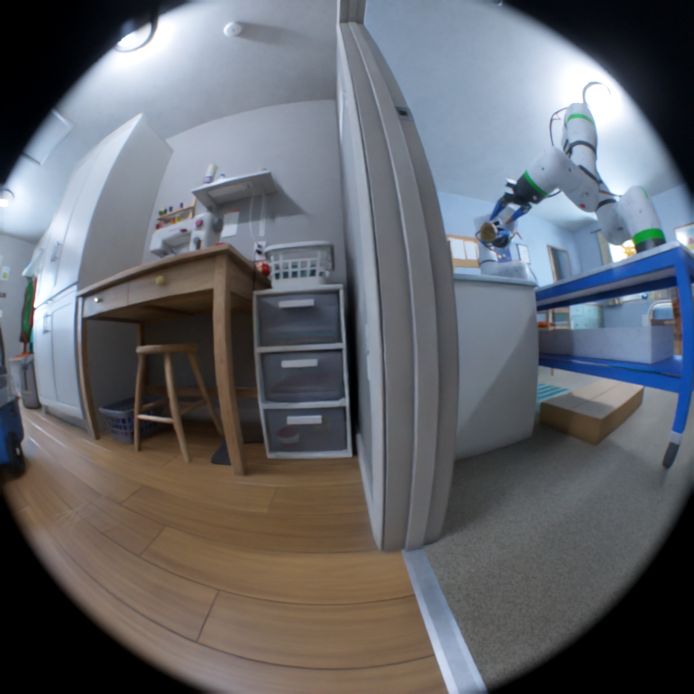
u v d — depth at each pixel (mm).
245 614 150
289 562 290
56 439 398
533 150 1255
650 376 179
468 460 621
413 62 682
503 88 675
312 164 1122
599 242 1968
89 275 637
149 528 272
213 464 652
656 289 229
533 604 90
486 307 636
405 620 151
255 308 734
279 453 753
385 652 95
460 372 634
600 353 411
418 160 309
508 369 642
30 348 729
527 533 253
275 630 131
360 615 172
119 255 850
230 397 602
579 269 2636
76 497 213
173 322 1098
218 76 636
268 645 98
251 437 928
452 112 1135
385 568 273
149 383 1092
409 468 314
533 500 341
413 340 309
